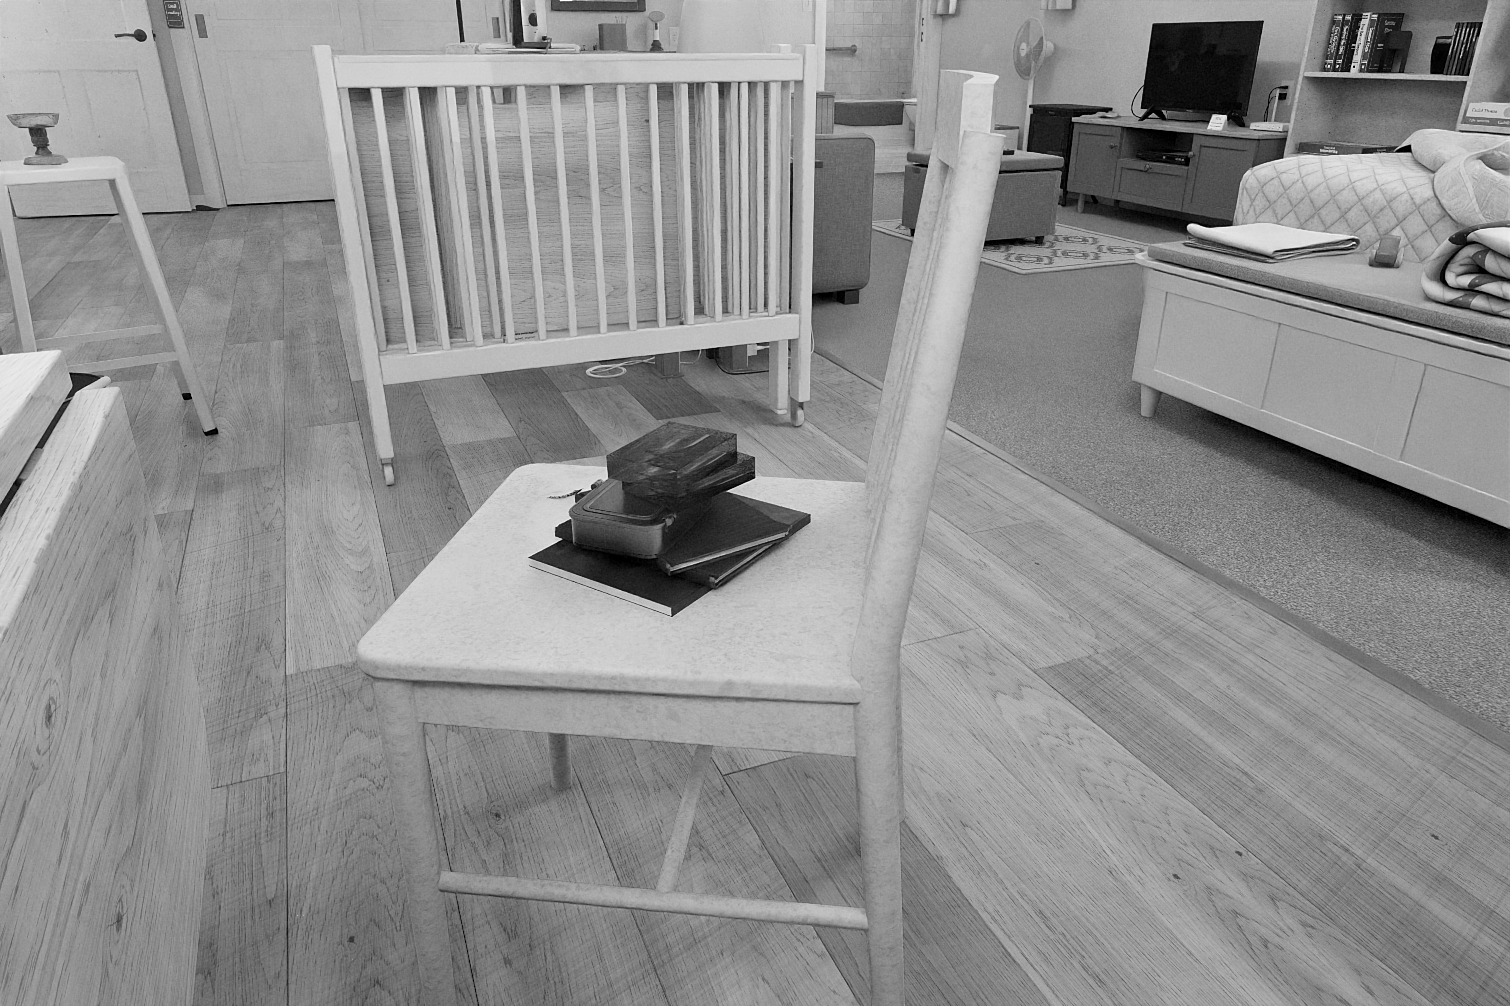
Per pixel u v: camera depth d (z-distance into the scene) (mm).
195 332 3537
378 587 1872
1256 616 1773
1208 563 1953
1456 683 1586
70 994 337
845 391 2925
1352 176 2572
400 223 2214
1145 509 2180
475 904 1181
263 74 6102
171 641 592
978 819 1309
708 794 1355
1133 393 2904
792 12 7154
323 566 1948
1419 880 1213
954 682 1592
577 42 6691
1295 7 4942
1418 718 1504
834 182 3667
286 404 2827
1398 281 2142
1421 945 1126
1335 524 2111
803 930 1146
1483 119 3833
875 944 894
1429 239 2403
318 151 6364
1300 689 1572
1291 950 1120
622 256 2429
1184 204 5198
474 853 1256
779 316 2489
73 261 4704
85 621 428
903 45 10503
